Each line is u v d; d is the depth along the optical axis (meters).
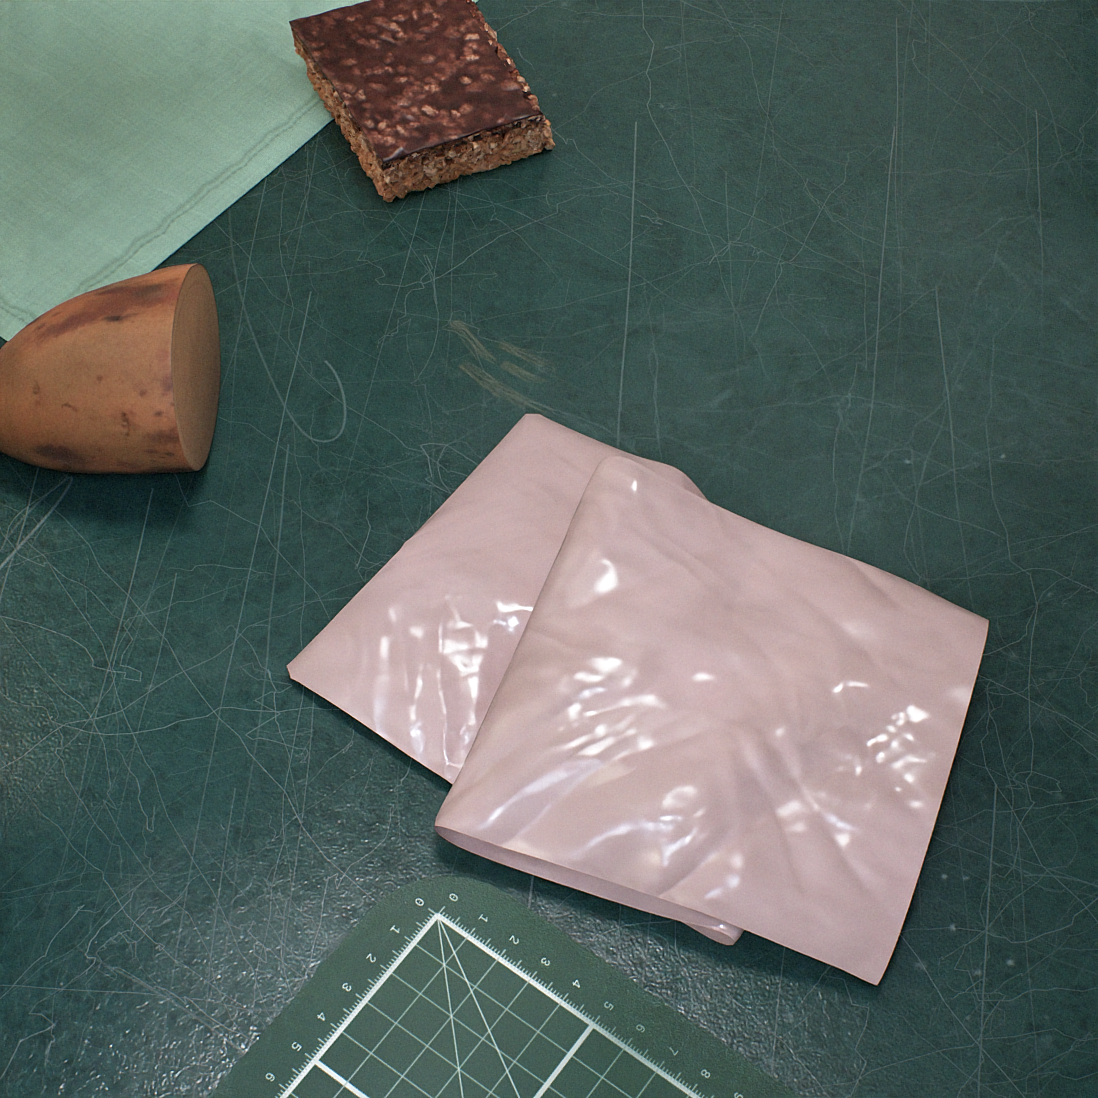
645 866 0.547
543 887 0.564
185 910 0.554
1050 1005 0.554
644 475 0.598
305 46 0.711
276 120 0.720
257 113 0.722
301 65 0.737
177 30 0.743
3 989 0.538
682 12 0.766
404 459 0.643
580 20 0.760
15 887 0.554
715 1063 0.536
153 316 0.594
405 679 0.585
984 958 0.560
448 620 0.594
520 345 0.671
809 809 0.553
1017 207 0.721
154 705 0.588
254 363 0.660
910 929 0.564
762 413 0.662
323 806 0.574
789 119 0.738
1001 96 0.752
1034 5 0.781
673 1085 0.532
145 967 0.544
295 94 0.728
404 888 0.558
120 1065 0.529
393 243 0.693
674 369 0.670
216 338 0.649
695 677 0.568
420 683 0.585
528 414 0.649
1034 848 0.580
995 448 0.660
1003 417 0.667
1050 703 0.607
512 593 0.599
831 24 0.768
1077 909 0.570
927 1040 0.546
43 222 0.687
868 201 0.718
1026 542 0.640
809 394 0.667
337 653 0.591
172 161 0.706
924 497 0.647
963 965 0.559
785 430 0.658
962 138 0.738
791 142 0.732
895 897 0.547
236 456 0.639
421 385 0.659
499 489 0.623
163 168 0.704
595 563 0.582
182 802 0.571
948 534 0.639
